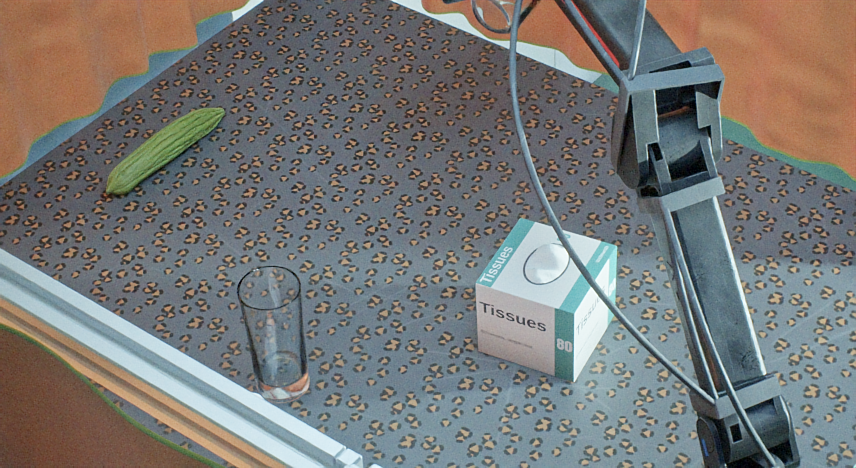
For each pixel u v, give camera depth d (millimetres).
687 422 1813
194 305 1972
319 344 1919
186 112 2231
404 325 1934
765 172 2097
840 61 2002
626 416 1823
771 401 1640
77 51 2168
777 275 1967
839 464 1764
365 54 2305
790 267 1975
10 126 2124
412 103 2224
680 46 2158
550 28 2275
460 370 1881
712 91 1604
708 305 1626
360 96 2239
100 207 2103
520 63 2276
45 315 1071
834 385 1842
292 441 996
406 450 1802
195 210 2091
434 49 2306
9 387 1107
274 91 2255
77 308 1075
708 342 1551
